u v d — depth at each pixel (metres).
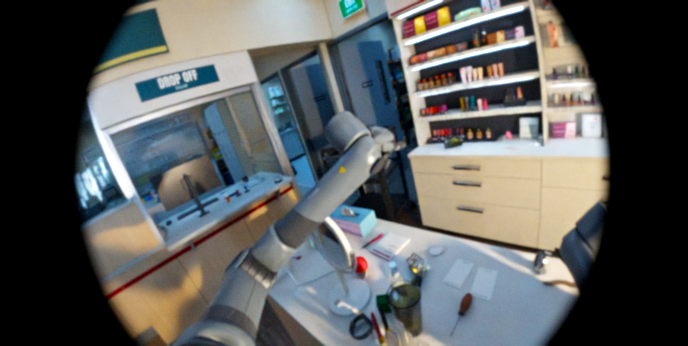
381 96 3.460
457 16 1.555
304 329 0.734
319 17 2.495
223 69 1.872
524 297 0.577
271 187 2.209
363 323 0.675
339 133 0.434
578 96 1.245
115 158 1.467
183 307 1.809
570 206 1.341
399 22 1.892
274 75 3.767
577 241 0.345
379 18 2.164
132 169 4.816
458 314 0.608
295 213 0.444
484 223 1.858
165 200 1.855
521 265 0.675
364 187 3.363
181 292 1.803
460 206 1.939
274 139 2.333
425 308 0.660
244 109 4.526
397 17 1.806
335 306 0.741
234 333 0.245
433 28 1.704
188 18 1.633
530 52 1.474
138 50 1.403
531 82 1.553
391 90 3.644
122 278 1.495
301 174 5.571
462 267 0.752
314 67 3.893
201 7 1.688
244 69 1.995
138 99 1.473
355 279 0.827
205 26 1.728
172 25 1.561
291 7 2.250
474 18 1.466
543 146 1.445
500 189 1.654
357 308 0.714
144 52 1.433
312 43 2.592
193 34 1.674
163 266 1.712
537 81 1.522
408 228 1.039
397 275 0.649
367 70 3.214
